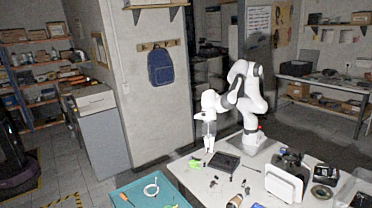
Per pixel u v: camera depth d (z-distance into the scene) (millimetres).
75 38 4127
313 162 1574
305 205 1236
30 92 4488
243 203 1290
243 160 1668
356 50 3392
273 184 1287
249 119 1751
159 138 2973
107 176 2838
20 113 4308
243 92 3651
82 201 2498
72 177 2917
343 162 2737
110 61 2388
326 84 3266
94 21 2499
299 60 4215
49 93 4685
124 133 2810
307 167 1518
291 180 1220
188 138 3266
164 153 3092
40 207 2461
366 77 3209
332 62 3731
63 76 4390
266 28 3537
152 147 2950
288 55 4096
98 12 2248
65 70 4414
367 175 2494
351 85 3129
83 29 3198
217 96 1341
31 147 3765
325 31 3685
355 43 3378
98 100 2514
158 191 1460
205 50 4976
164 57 2537
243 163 1635
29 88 4460
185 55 2840
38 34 3953
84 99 2425
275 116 4091
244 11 3176
